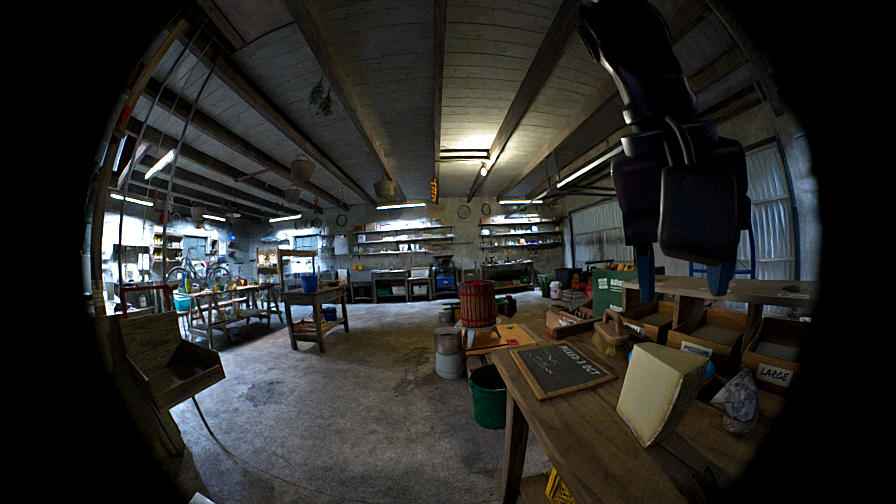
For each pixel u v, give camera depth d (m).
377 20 0.963
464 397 1.455
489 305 1.853
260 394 1.135
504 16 0.995
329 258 5.910
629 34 0.055
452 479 0.685
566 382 0.355
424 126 2.587
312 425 0.977
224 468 0.308
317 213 5.969
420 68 1.564
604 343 0.446
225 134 1.492
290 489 0.422
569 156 3.536
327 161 2.954
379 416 1.204
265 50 0.847
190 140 1.271
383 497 0.541
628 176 0.097
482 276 6.150
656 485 0.071
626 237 0.114
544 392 0.339
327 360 2.036
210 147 1.634
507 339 1.905
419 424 1.144
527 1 0.826
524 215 6.386
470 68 1.601
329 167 3.040
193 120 0.940
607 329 0.467
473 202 6.297
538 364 0.454
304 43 0.964
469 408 1.309
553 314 1.740
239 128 1.611
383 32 1.091
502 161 3.860
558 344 0.544
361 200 5.709
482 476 0.693
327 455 0.749
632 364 0.230
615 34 0.060
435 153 3.046
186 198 2.595
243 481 0.312
